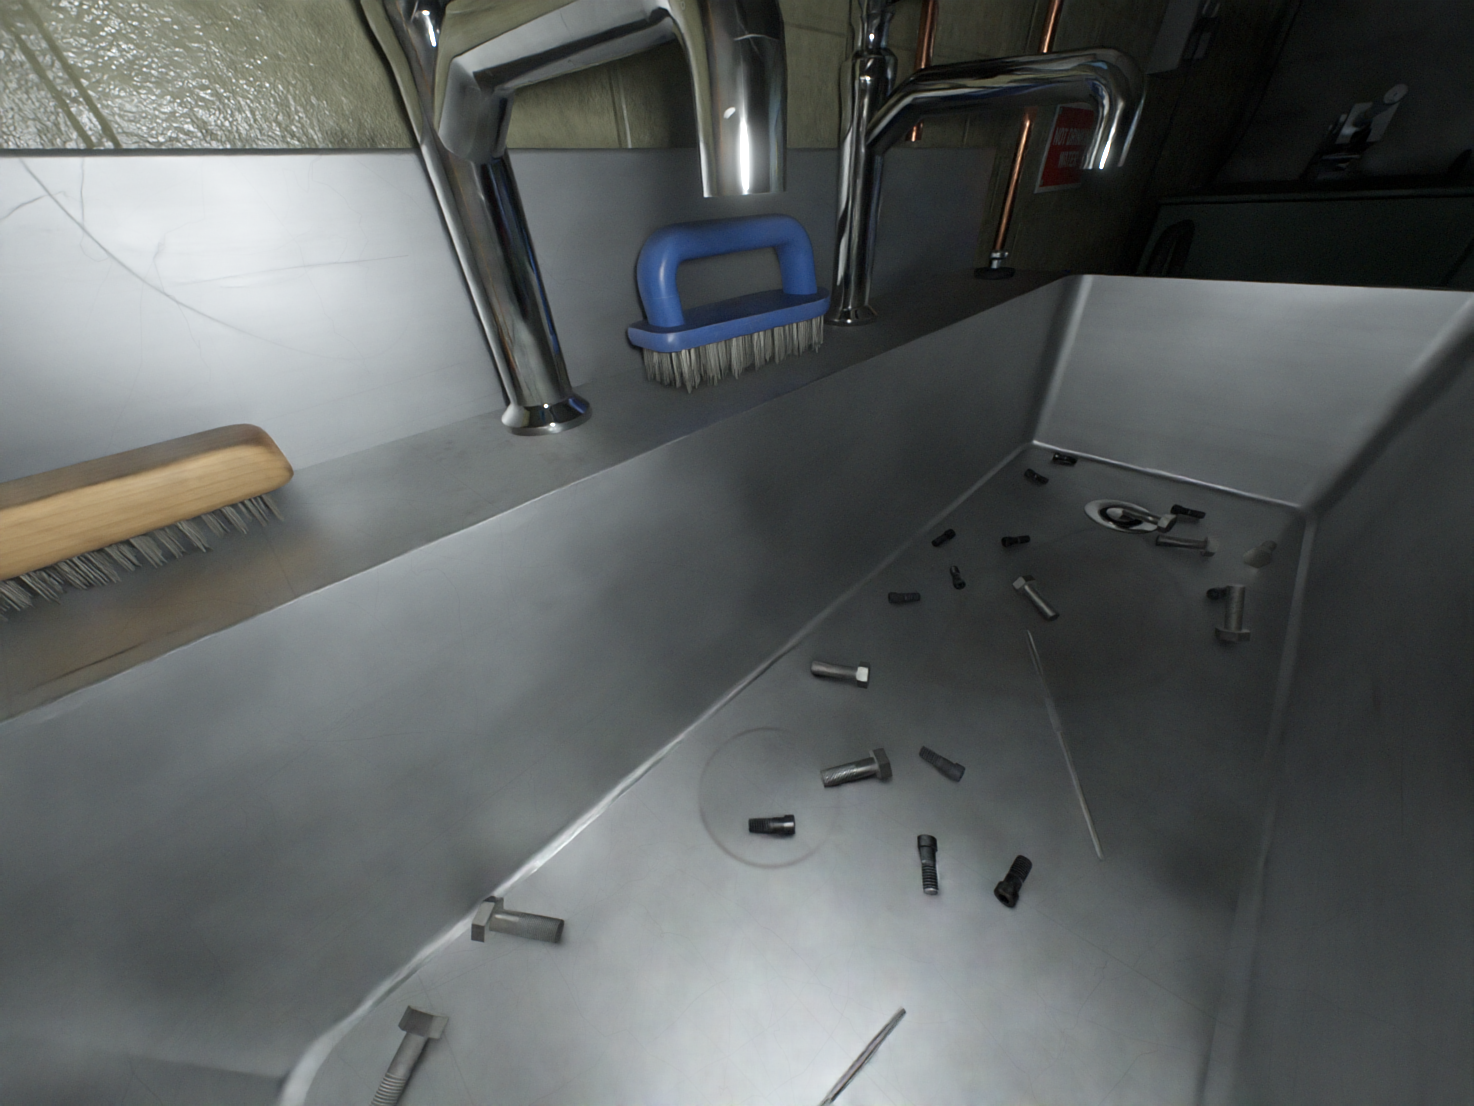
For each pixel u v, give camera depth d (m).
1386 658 0.260
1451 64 1.126
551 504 0.204
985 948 0.232
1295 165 1.339
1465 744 0.187
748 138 0.103
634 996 0.226
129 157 0.169
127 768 0.141
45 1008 0.145
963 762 0.307
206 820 0.159
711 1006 0.221
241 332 0.204
